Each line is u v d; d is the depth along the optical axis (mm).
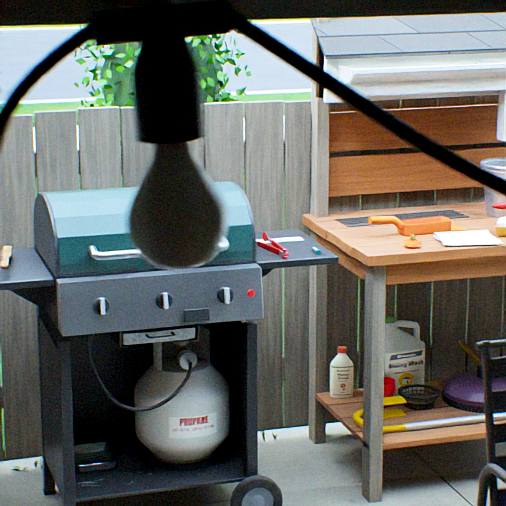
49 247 4291
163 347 4667
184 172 497
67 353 4261
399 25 4911
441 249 4552
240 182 4993
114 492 4425
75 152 4795
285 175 5039
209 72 9503
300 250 4543
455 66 4769
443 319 5358
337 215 5041
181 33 488
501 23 5015
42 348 4609
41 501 4733
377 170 5090
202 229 495
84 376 4755
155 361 4572
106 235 4239
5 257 4310
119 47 9512
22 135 4730
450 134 5142
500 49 4920
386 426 4772
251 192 5014
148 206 495
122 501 4729
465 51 4883
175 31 486
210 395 4523
